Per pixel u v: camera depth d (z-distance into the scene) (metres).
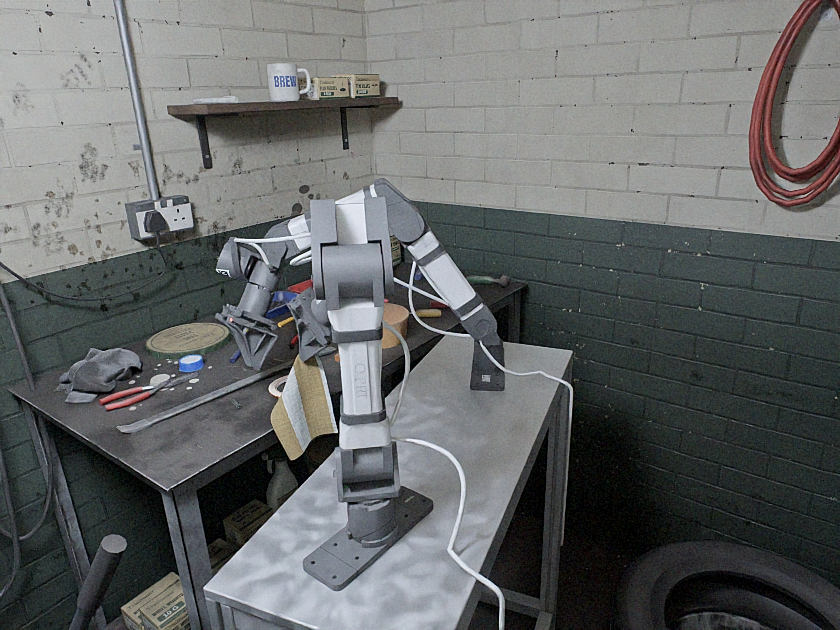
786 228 1.418
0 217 1.228
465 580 0.735
